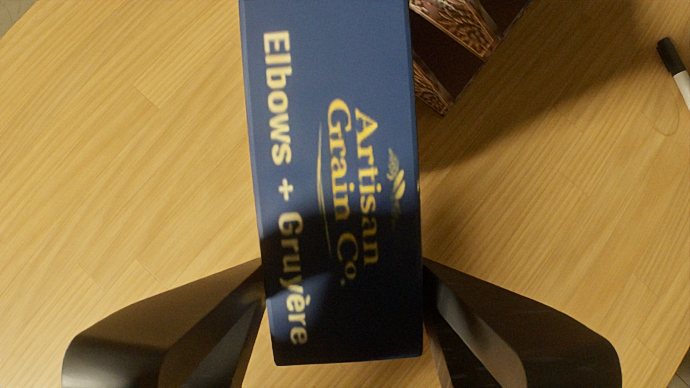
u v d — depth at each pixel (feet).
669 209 1.315
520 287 1.248
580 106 1.365
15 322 1.160
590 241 1.282
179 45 1.342
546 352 0.230
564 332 0.251
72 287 1.190
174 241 1.230
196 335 0.270
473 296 0.327
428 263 0.428
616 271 1.269
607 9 1.448
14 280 1.183
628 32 1.435
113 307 1.187
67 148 1.266
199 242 1.233
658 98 1.390
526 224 1.283
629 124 1.364
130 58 1.328
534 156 1.324
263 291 0.433
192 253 1.226
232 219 1.249
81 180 1.249
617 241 1.286
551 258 1.268
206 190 1.261
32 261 1.197
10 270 1.188
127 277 1.204
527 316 0.281
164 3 1.370
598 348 0.229
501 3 0.969
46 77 1.306
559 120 1.352
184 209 1.248
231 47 1.347
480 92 1.355
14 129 1.269
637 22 1.447
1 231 1.208
